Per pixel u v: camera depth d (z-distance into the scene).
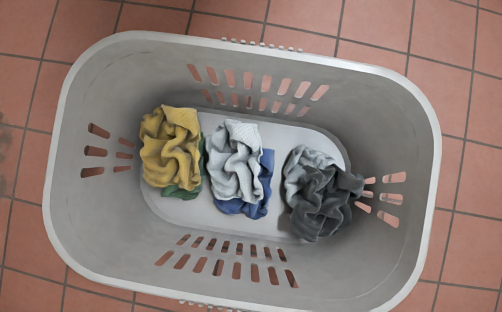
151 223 0.638
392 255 0.486
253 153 0.608
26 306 0.685
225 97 0.616
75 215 0.482
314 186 0.573
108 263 0.465
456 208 0.693
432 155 0.440
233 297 0.437
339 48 0.707
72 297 0.686
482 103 0.702
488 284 0.686
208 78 0.543
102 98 0.515
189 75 0.542
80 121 0.479
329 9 0.710
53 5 0.712
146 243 0.560
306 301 0.454
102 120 0.532
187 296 0.431
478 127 0.700
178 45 0.450
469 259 0.688
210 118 0.697
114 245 0.513
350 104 0.549
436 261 0.689
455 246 0.690
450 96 0.703
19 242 0.691
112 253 0.493
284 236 0.687
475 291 0.685
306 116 0.643
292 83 0.517
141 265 0.483
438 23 0.709
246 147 0.593
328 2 0.711
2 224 0.692
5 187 0.695
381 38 0.708
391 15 0.710
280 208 0.690
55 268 0.689
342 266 0.555
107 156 0.561
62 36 0.709
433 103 0.702
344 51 0.706
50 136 0.700
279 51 0.443
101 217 0.537
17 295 0.686
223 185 0.624
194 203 0.690
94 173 0.697
